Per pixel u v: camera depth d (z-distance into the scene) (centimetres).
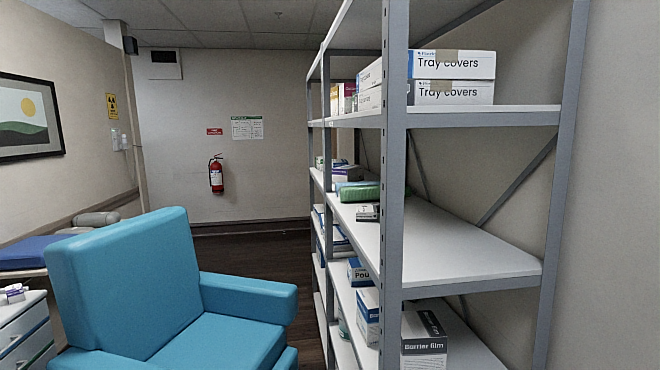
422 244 81.6
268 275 312.9
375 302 94.1
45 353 122.5
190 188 419.9
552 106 60.5
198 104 402.9
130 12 268.0
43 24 195.6
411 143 141.2
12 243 164.6
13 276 147.1
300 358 200.5
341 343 144.7
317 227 203.4
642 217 52.2
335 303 177.3
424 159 132.0
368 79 78.1
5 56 167.4
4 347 105.2
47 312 124.5
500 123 59.4
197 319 165.1
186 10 265.7
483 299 96.1
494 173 88.5
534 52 72.7
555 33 67.0
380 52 140.4
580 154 62.6
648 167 51.0
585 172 61.7
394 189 58.2
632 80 52.8
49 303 190.1
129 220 141.8
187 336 151.1
